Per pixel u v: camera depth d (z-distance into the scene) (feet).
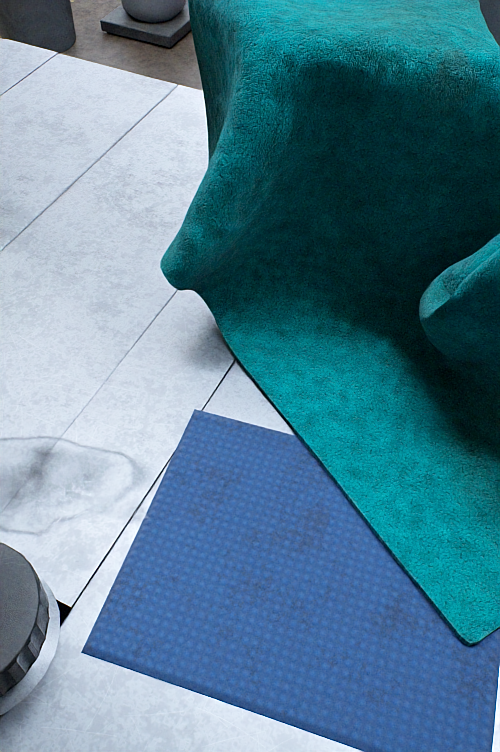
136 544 1.309
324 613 1.227
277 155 1.374
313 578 1.267
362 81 1.271
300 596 1.246
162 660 1.177
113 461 1.425
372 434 1.448
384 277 1.573
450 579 1.251
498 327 1.292
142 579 1.266
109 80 2.380
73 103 2.288
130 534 1.323
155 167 2.066
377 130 1.339
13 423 1.485
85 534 1.324
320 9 1.357
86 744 1.100
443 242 1.499
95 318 1.679
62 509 1.357
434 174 1.384
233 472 1.407
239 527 1.331
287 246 1.589
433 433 1.449
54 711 1.130
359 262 1.552
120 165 2.072
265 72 1.293
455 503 1.343
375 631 1.207
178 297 1.724
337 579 1.266
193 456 1.431
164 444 1.451
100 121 2.221
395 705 1.133
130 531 1.327
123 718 1.123
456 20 1.312
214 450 1.440
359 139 1.363
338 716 1.123
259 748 1.096
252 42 1.303
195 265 1.469
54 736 1.107
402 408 1.489
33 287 1.746
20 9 8.069
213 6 1.415
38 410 1.507
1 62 2.455
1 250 1.840
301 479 1.396
